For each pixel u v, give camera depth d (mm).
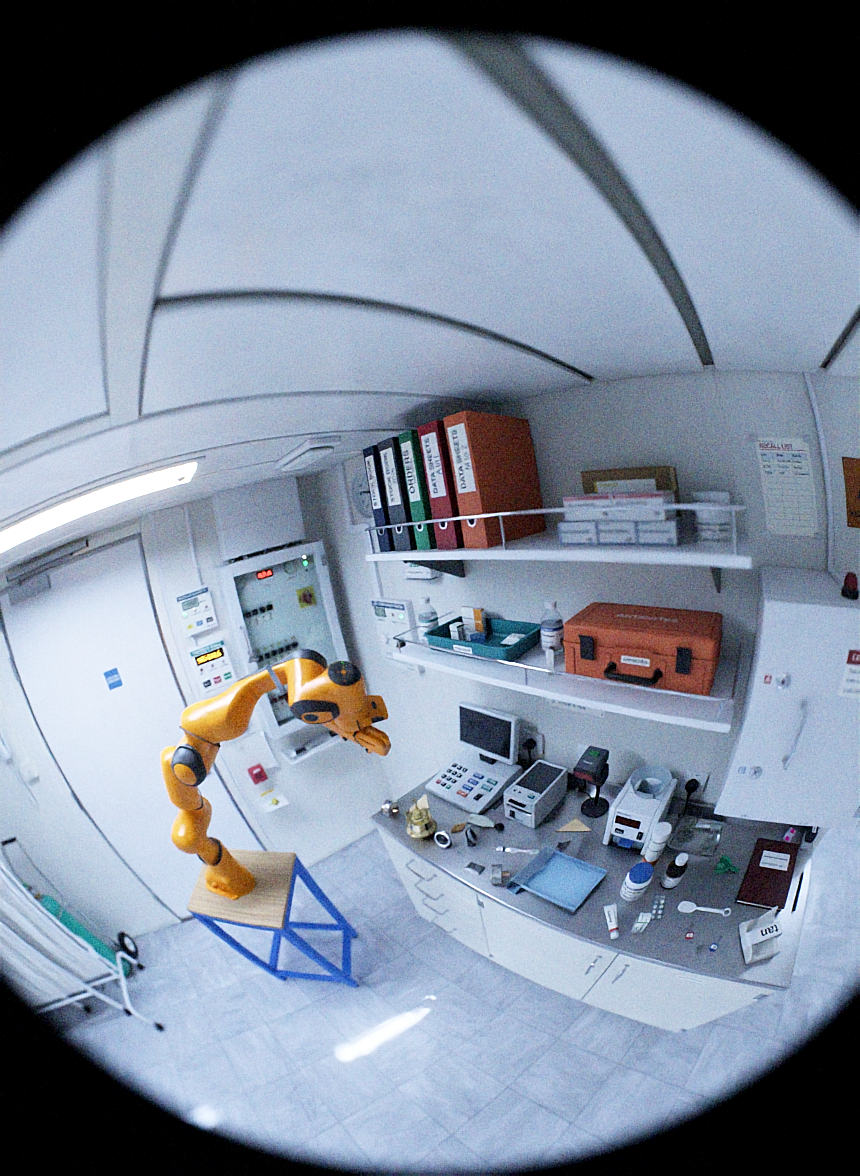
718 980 263
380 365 540
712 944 350
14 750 633
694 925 437
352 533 1639
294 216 134
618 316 365
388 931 1330
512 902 729
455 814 1126
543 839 938
